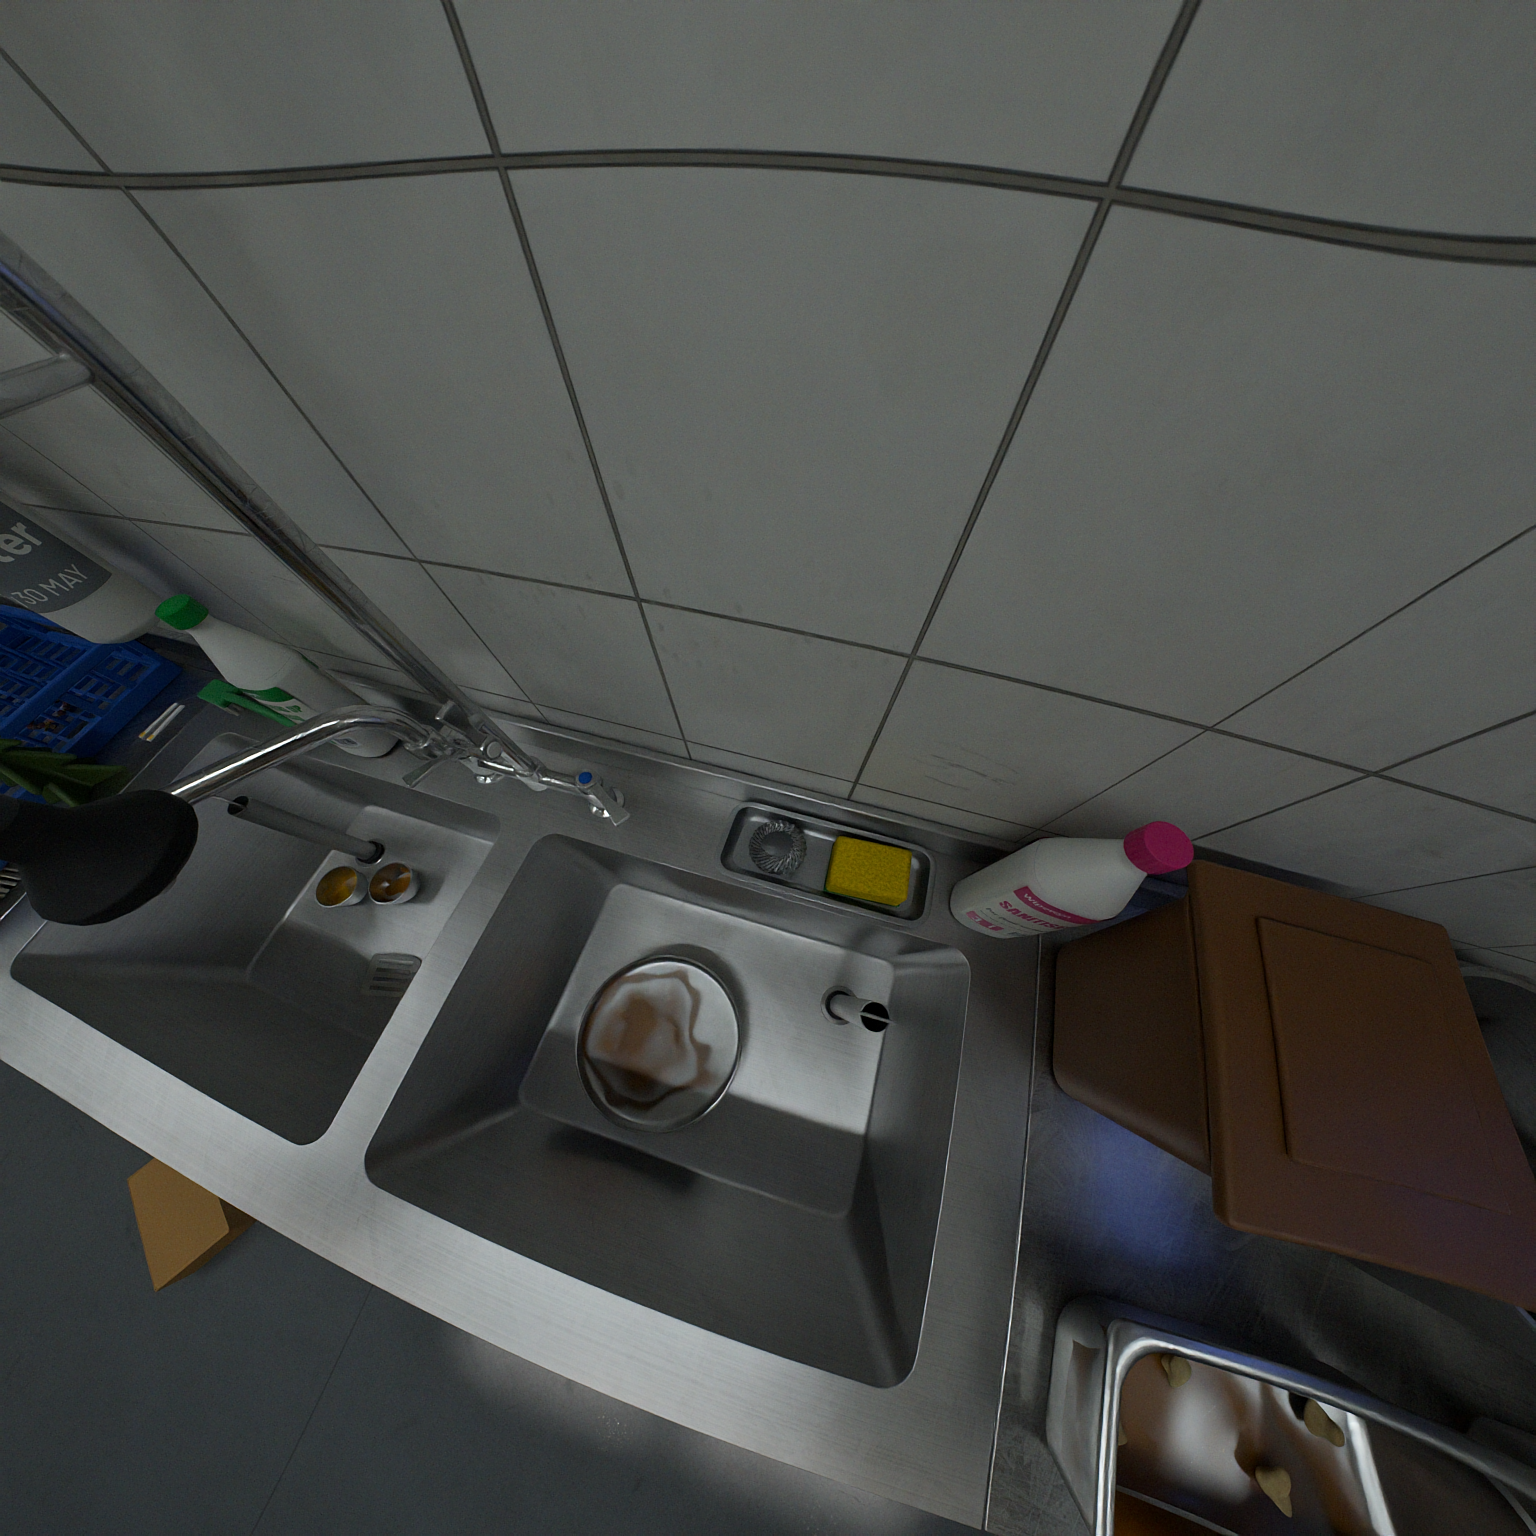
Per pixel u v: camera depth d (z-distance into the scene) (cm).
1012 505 18.2
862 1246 50.0
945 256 12.1
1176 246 10.4
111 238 16.2
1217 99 8.2
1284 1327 32.1
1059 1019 42.9
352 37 10.4
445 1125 48.9
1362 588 16.2
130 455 28.9
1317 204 9.0
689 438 19.5
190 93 12.1
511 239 14.1
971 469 17.4
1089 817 39.0
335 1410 81.9
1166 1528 25.9
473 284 15.6
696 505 22.5
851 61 9.1
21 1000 42.7
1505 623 15.2
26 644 68.8
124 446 28.2
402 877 80.3
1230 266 10.3
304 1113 43.2
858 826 52.5
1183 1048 27.3
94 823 18.2
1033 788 37.4
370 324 17.7
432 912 77.5
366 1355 86.6
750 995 72.0
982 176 10.3
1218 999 25.2
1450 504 12.9
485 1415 82.9
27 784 48.7
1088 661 24.2
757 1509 77.0
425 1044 43.2
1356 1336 31.6
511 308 16.2
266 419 23.6
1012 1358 32.0
